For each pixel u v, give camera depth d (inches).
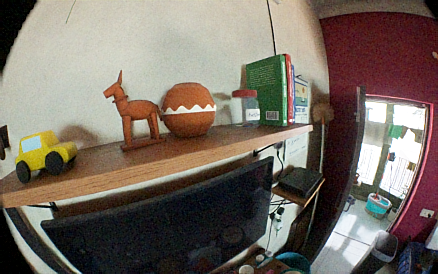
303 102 28.16
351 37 30.70
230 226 15.37
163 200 9.77
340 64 38.94
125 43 7.91
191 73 12.59
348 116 41.74
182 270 11.63
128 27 7.52
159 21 9.12
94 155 5.54
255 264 23.73
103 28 5.98
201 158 6.20
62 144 3.26
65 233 3.77
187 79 12.47
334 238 48.42
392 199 43.83
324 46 40.84
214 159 6.66
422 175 14.83
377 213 47.11
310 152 37.34
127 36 7.79
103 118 8.25
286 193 21.42
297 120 27.07
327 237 27.53
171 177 13.06
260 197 18.19
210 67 13.74
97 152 6.14
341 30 32.71
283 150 25.96
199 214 12.17
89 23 4.76
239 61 15.99
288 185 21.50
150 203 9.09
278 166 25.76
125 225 7.69
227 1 12.84
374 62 27.03
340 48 36.44
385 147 53.56
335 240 46.92
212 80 14.21
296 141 28.08
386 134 45.84
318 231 56.31
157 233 9.54
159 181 12.28
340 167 47.19
